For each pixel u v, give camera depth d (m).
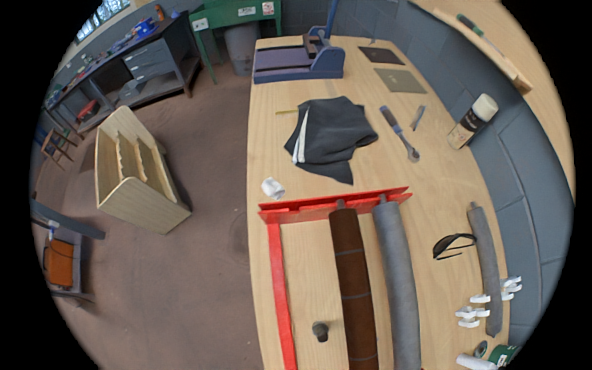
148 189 0.840
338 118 0.495
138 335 0.859
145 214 0.937
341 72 0.565
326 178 0.438
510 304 0.276
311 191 0.425
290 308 0.326
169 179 1.240
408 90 0.580
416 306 0.239
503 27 0.181
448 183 0.435
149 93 1.639
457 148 0.475
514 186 0.325
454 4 0.295
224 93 1.831
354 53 0.682
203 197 1.353
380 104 0.544
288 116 0.515
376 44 0.742
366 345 0.215
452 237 0.346
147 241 1.194
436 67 0.553
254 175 0.440
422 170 0.450
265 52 0.618
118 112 0.946
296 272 0.356
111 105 1.487
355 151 0.469
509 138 0.323
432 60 0.560
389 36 0.787
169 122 1.688
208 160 1.484
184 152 1.522
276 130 0.494
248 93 1.815
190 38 1.616
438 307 0.311
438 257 0.336
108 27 0.957
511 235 0.332
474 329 0.269
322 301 0.332
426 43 0.551
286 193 0.423
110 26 0.965
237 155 1.500
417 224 0.392
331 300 0.333
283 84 0.576
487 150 0.419
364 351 0.211
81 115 1.451
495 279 0.279
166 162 1.484
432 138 0.496
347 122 0.475
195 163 1.474
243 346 0.936
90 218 1.231
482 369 0.148
